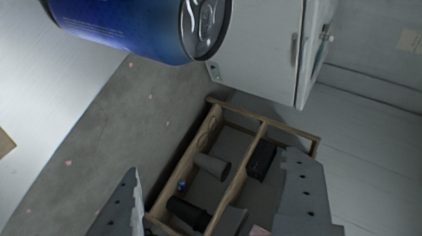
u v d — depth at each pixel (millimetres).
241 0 1326
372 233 1924
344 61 2258
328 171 2244
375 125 2318
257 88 2011
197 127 2483
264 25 1397
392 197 2002
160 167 2153
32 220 1228
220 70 2068
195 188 2480
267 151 2113
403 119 2270
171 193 2193
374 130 2300
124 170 1753
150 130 1845
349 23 1897
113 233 74
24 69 175
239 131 2646
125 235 73
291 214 75
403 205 1950
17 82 173
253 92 2097
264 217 2203
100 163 1529
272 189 2296
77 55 208
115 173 1682
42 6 169
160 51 136
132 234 73
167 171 2283
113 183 1700
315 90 2647
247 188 2356
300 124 2516
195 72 2088
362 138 2296
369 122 2346
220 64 1989
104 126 1453
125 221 78
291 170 97
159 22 123
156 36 128
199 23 137
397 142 2193
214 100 2350
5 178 188
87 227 1620
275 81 1804
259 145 2157
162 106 1866
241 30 1531
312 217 74
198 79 2170
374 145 2238
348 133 2353
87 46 214
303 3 1165
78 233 1563
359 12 1769
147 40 131
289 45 1429
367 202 2041
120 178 1746
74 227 1515
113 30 142
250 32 1505
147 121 1778
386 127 2281
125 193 91
